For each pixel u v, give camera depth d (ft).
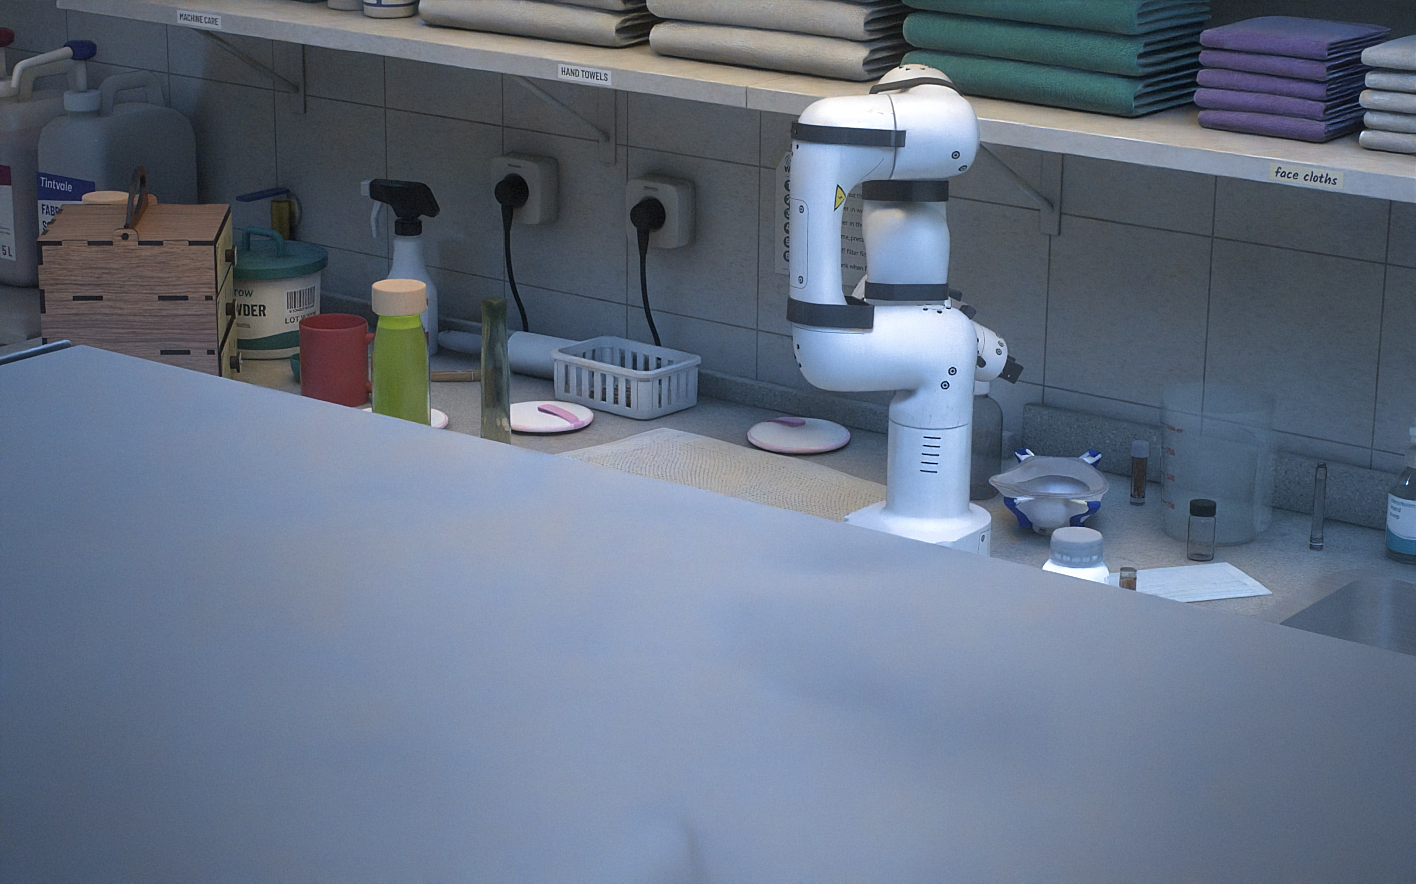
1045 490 10.769
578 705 1.131
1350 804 1.051
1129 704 1.137
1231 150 9.686
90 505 1.355
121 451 1.434
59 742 1.092
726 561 1.290
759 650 1.188
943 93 9.496
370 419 1.489
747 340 12.255
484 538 1.316
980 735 1.107
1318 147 9.744
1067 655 1.186
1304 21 10.069
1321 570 10.270
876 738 1.103
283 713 1.120
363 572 1.272
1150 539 10.566
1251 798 1.055
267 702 1.131
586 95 12.473
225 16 12.196
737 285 12.224
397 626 1.210
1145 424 11.235
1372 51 9.584
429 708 1.126
